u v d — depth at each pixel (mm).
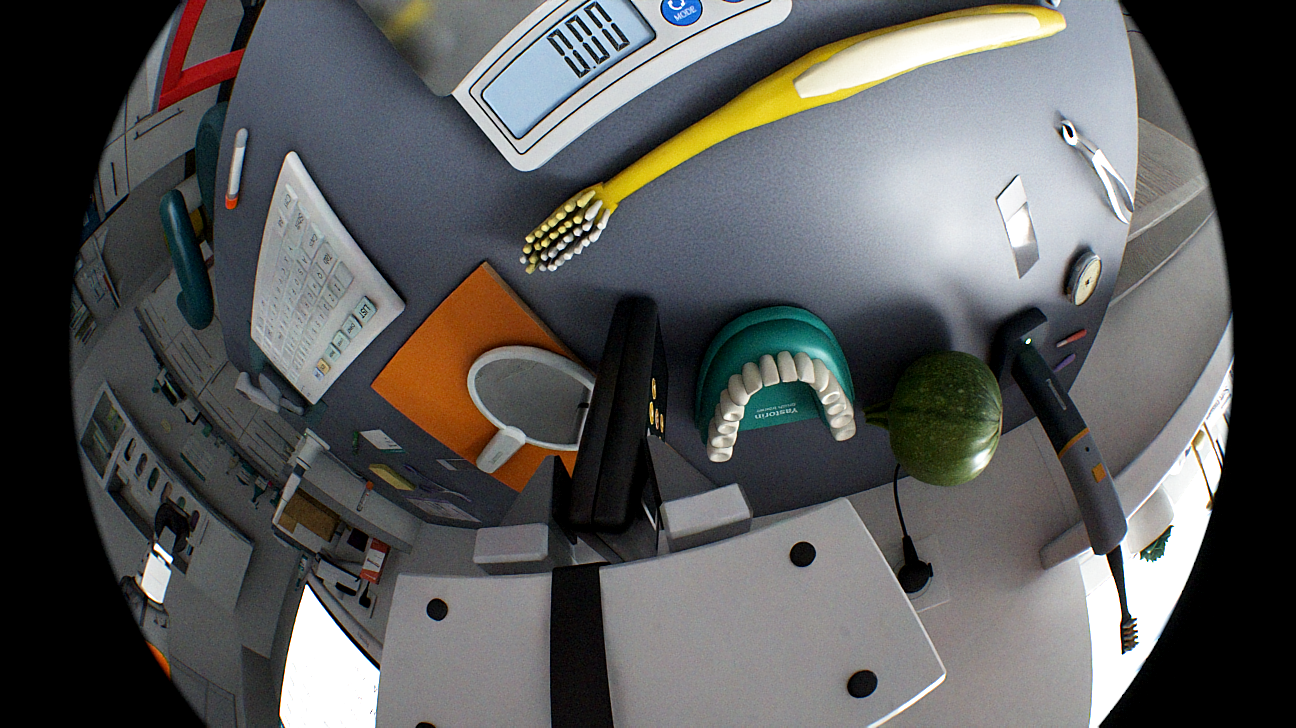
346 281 162
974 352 177
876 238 138
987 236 120
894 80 85
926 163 106
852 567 55
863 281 155
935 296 153
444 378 232
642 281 170
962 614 164
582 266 166
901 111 94
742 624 51
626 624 54
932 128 94
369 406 301
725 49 92
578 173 133
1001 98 67
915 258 140
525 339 196
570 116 104
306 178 115
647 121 116
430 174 131
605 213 131
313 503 484
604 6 76
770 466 291
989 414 118
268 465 1061
